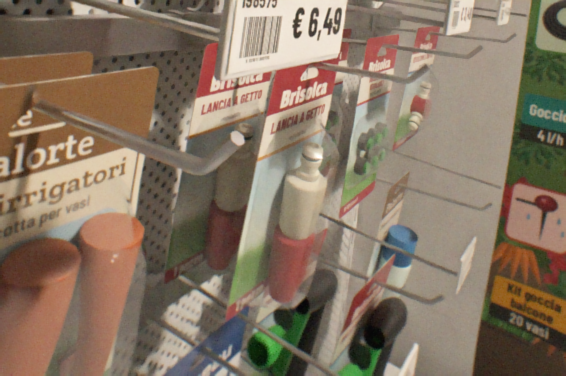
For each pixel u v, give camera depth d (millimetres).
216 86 347
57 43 297
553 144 498
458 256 799
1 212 179
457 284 402
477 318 778
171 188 465
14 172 180
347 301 912
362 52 833
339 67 318
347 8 316
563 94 494
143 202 437
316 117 358
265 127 299
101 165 217
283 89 306
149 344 461
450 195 809
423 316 829
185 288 431
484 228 777
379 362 491
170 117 497
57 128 193
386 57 498
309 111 346
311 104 346
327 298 533
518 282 512
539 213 503
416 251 840
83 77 198
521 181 515
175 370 335
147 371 463
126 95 220
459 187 801
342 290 893
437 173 822
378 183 881
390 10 833
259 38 105
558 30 498
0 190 176
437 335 814
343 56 548
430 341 820
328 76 360
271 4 107
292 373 549
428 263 442
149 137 432
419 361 830
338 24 138
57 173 197
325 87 360
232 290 312
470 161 792
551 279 494
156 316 391
